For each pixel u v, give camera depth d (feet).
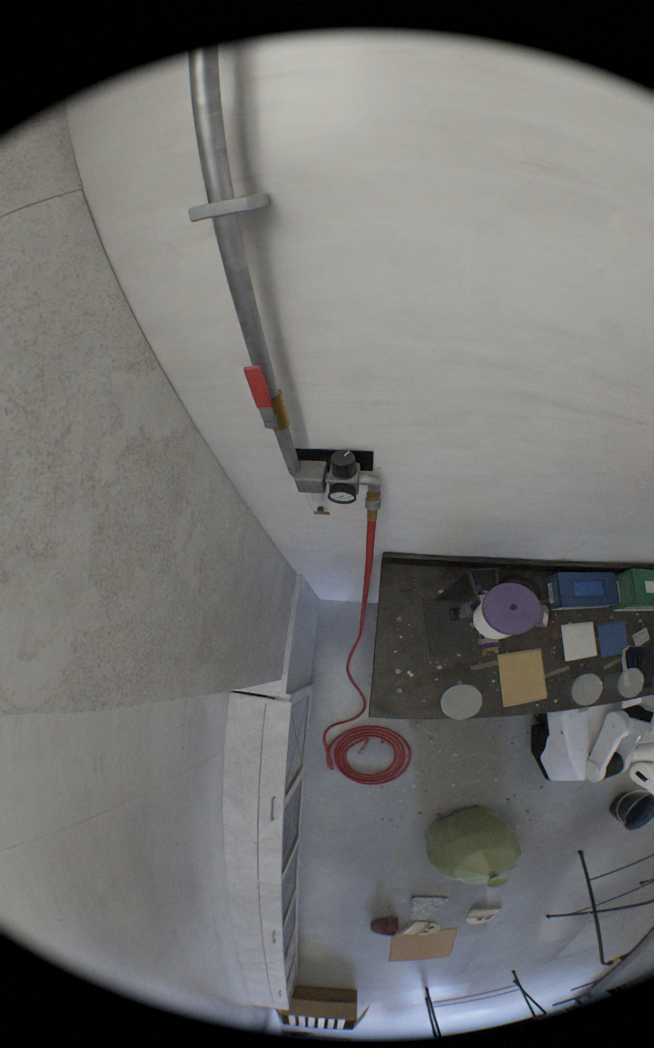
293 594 4.278
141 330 0.944
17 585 0.610
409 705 2.801
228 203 0.409
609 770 3.280
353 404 1.414
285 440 1.437
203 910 1.308
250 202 0.425
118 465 1.041
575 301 0.753
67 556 0.823
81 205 0.297
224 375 1.240
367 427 1.566
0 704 0.451
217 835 2.493
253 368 0.956
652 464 1.519
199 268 0.720
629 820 3.326
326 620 6.025
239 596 2.427
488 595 1.773
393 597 3.291
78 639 0.846
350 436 1.642
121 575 1.113
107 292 0.670
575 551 2.972
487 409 1.363
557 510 2.207
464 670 2.950
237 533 2.328
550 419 1.358
